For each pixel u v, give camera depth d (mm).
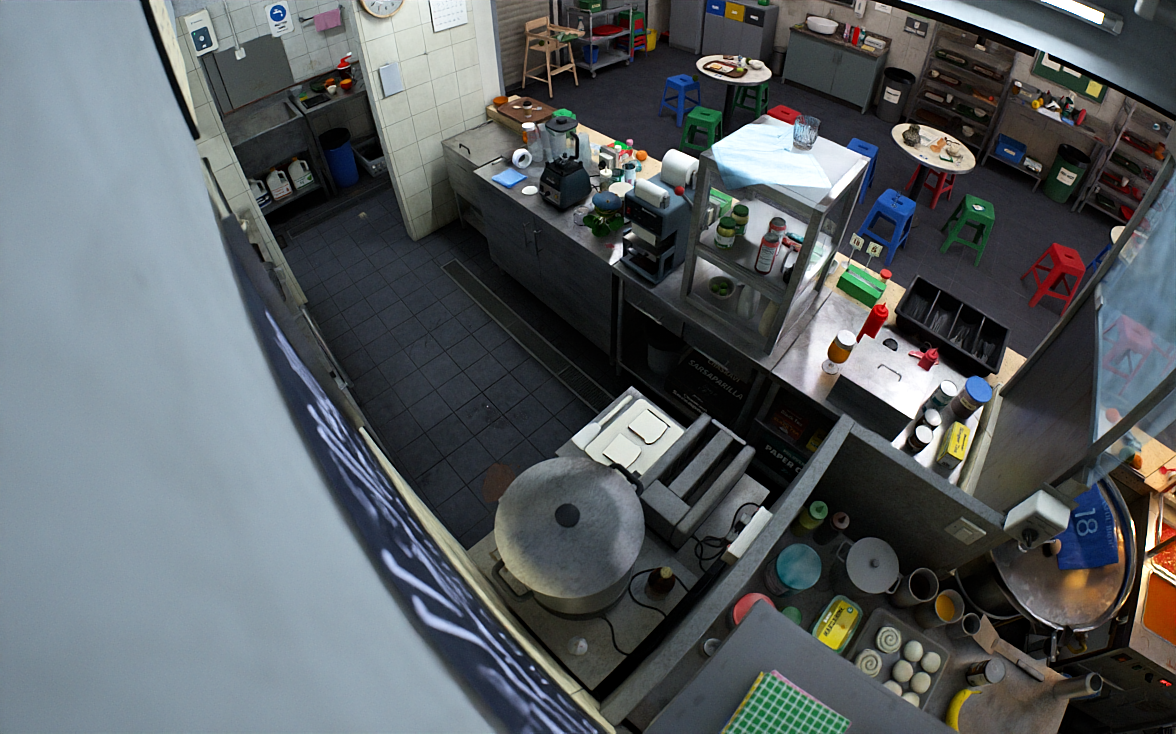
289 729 50
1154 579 846
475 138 3310
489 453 2366
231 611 65
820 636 974
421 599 285
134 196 160
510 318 3094
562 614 970
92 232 99
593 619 1060
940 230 3726
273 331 515
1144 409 568
